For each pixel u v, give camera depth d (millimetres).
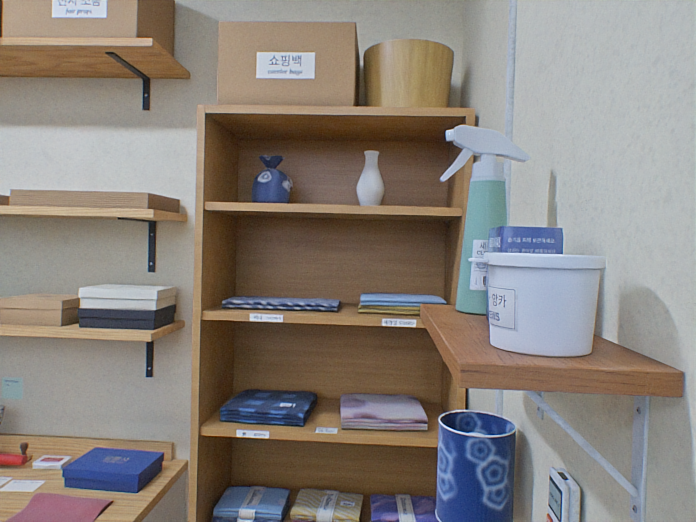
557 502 634
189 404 1820
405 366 1752
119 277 1825
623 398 531
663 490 453
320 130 1610
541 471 784
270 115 1437
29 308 1609
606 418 569
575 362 445
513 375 433
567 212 707
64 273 1836
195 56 1793
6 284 1850
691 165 426
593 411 603
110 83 1812
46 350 1846
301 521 1538
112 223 1822
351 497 1638
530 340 469
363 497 1752
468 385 435
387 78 1475
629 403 518
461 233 1409
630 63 537
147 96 1796
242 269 1777
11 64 1692
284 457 1782
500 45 1154
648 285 488
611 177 574
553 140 774
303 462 1779
